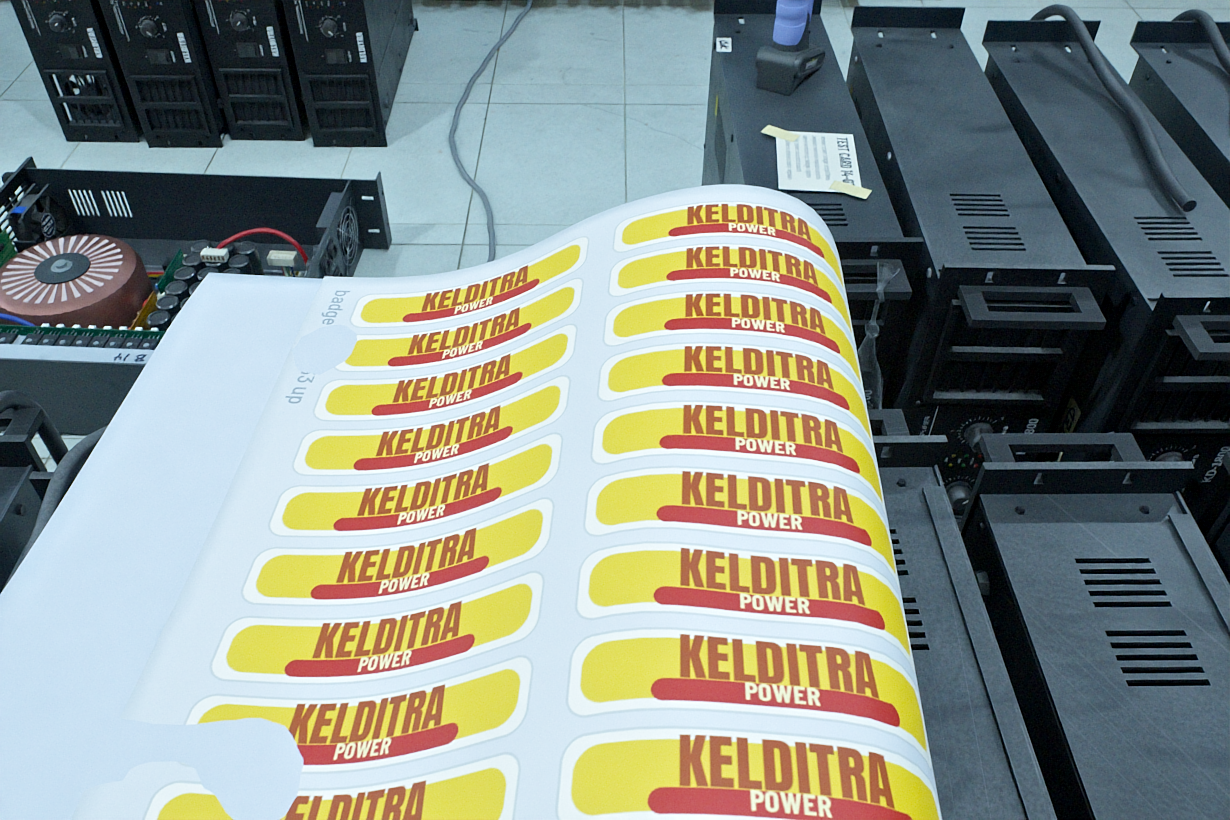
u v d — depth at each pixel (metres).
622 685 0.308
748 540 0.347
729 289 0.440
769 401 0.393
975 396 0.935
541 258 0.515
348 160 1.932
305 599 0.395
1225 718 0.577
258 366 0.496
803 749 0.291
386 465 0.444
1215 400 0.898
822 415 0.393
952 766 0.555
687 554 0.341
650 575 0.335
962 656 0.605
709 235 0.469
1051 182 1.023
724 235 0.468
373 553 0.408
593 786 0.288
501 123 2.038
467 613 0.365
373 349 0.505
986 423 0.965
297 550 0.413
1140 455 0.715
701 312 0.430
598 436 0.391
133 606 0.394
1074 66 1.165
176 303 1.454
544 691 0.319
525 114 2.065
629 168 1.918
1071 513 0.685
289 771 0.341
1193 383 0.870
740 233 0.469
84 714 0.356
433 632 0.367
